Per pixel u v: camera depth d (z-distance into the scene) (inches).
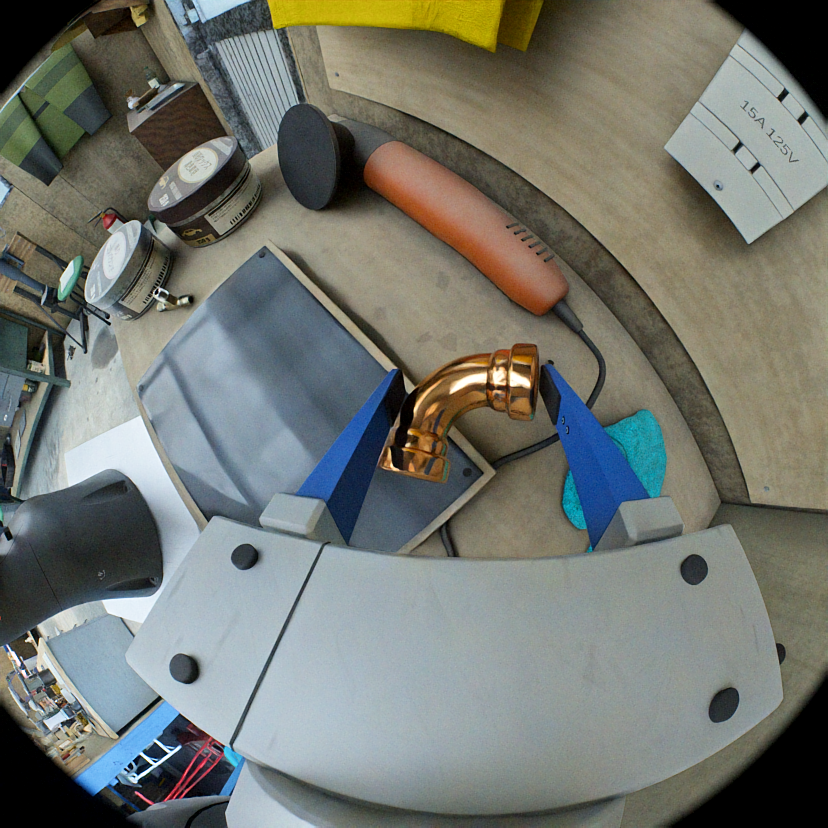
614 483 2.47
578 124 4.57
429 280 9.85
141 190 43.22
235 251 10.37
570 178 6.43
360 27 4.70
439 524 7.79
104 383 45.31
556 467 8.83
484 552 8.50
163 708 21.58
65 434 43.89
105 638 26.47
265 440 8.18
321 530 2.67
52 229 25.88
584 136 4.78
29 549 3.96
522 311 9.62
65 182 20.71
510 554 8.45
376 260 10.03
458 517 8.70
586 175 5.88
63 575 5.18
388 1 2.09
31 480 41.95
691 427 8.82
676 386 8.66
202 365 8.59
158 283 9.80
